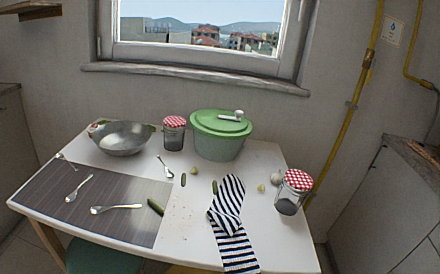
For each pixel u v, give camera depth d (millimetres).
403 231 564
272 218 533
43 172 614
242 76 821
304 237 473
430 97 631
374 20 551
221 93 863
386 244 637
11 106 1002
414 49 568
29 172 1213
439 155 610
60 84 975
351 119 794
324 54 698
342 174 936
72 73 933
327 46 681
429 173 487
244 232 486
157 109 951
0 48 924
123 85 922
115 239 447
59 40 858
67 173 627
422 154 595
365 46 637
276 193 623
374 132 794
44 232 575
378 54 634
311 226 1152
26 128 1150
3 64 973
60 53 891
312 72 744
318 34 668
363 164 884
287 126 876
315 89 773
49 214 477
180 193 604
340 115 799
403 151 635
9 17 825
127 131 840
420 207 507
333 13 614
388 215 677
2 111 941
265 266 407
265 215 543
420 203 512
